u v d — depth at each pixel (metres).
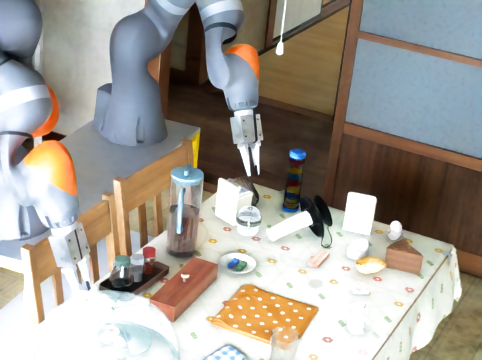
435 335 3.928
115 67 3.522
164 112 4.889
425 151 4.281
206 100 5.896
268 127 5.623
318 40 7.117
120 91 3.569
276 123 5.685
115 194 2.994
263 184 4.973
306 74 6.462
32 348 2.442
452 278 3.097
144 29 3.472
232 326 2.592
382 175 4.424
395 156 4.363
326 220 3.047
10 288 3.936
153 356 2.460
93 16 4.787
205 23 3.236
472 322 4.036
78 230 2.557
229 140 5.412
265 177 5.046
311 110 5.913
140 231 3.129
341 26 7.470
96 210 2.834
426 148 4.274
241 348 2.524
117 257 2.659
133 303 2.526
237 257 2.900
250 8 6.475
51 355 2.424
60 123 5.109
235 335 2.572
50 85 5.052
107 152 3.543
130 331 2.526
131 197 3.040
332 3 8.000
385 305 2.768
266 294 2.743
